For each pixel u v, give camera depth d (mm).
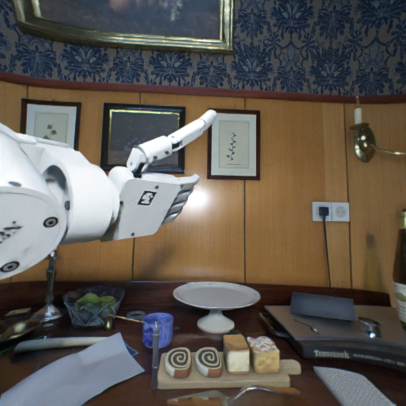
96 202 185
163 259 972
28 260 163
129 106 1010
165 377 476
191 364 506
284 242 1010
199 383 466
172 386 463
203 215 999
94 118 1008
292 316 727
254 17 1118
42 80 997
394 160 1076
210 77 1077
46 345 607
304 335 599
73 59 1044
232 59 1092
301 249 1012
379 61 1134
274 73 1099
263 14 1122
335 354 560
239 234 1001
